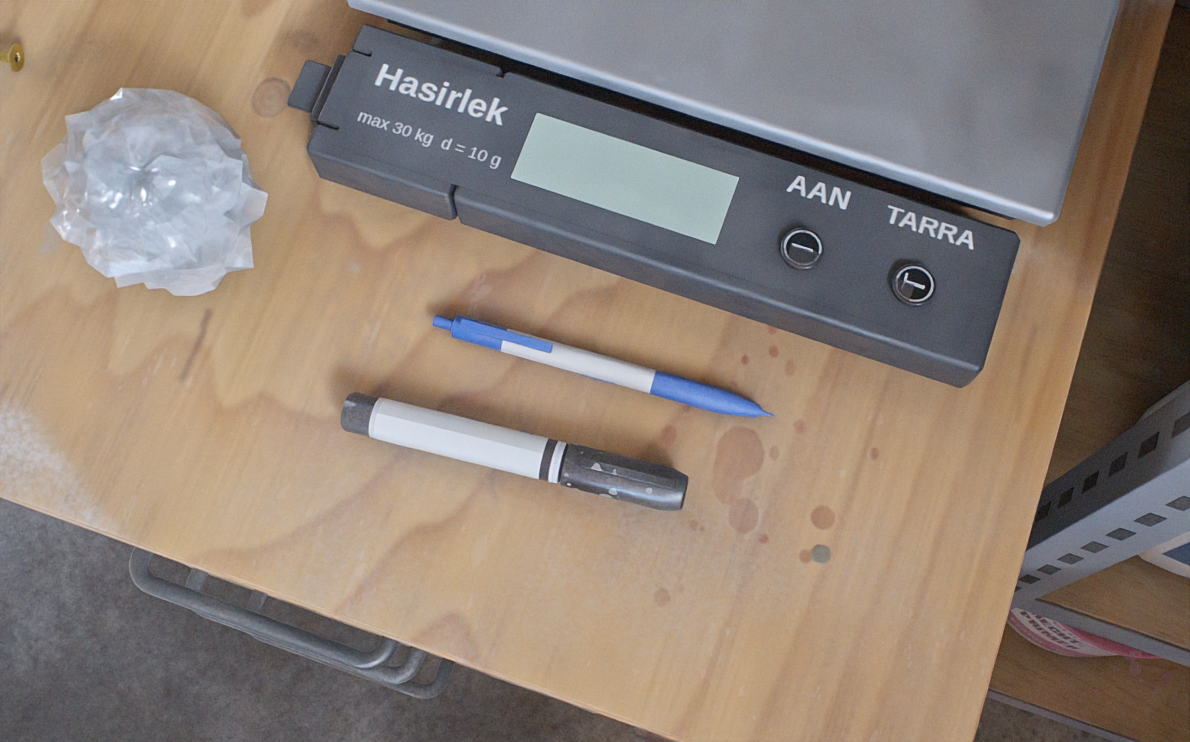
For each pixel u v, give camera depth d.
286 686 1.370
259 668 1.375
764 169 0.552
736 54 0.556
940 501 0.548
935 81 0.553
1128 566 0.879
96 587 1.397
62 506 0.547
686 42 0.557
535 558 0.542
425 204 0.565
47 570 1.401
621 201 0.548
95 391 0.560
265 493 0.549
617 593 0.538
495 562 0.541
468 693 1.369
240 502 0.548
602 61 0.555
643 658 0.531
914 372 0.554
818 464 0.552
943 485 0.550
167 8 0.608
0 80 0.598
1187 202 0.948
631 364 0.555
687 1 0.562
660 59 0.555
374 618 0.535
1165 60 0.978
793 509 0.547
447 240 0.578
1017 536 0.545
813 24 0.560
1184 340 0.920
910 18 0.560
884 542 0.544
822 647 0.533
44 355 0.564
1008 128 0.547
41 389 0.560
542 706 1.365
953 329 0.534
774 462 0.553
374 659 0.715
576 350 0.556
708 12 0.561
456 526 0.545
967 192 0.542
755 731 0.524
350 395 0.546
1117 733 1.267
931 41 0.558
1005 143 0.545
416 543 0.543
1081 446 0.900
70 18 0.607
